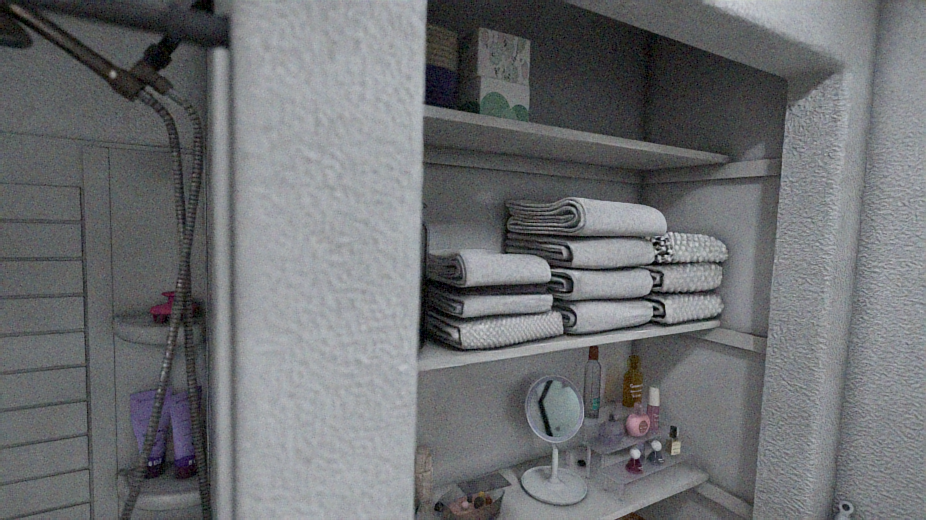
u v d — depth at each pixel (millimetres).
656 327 1136
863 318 1027
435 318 973
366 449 485
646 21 773
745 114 1192
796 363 1041
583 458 1349
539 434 1165
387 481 500
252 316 420
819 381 1007
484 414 1239
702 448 1304
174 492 961
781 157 1121
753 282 1180
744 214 1198
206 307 914
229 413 429
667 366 1398
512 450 1297
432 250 1019
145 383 1044
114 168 985
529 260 928
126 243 1006
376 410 487
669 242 1119
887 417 993
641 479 1247
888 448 992
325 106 436
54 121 939
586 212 958
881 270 999
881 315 1000
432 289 983
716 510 1271
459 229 1154
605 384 1465
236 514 439
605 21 1340
